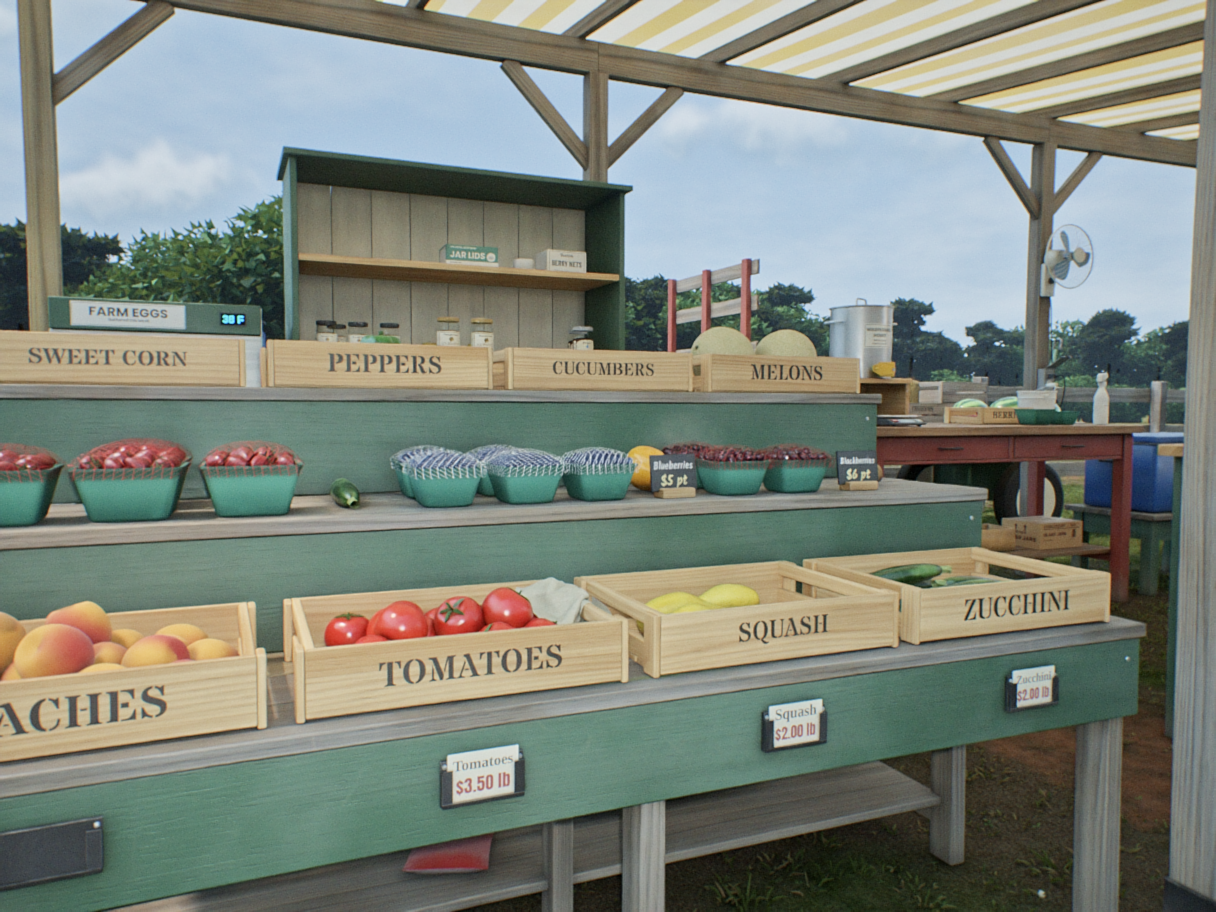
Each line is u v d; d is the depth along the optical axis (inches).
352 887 61.07
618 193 137.96
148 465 50.60
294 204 119.24
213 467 51.41
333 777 40.63
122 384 60.87
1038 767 95.57
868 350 160.36
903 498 69.96
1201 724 59.36
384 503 60.94
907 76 176.32
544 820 44.78
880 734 52.87
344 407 65.81
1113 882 62.40
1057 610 59.28
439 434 68.66
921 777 92.63
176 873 38.31
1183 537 60.14
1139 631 60.86
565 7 146.55
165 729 38.74
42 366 58.70
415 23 142.57
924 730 54.17
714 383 78.18
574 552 59.52
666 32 155.44
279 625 52.48
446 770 42.41
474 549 56.83
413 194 139.39
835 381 83.35
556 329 149.70
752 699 49.24
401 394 67.22
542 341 148.85
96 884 37.16
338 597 52.47
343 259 122.16
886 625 53.90
